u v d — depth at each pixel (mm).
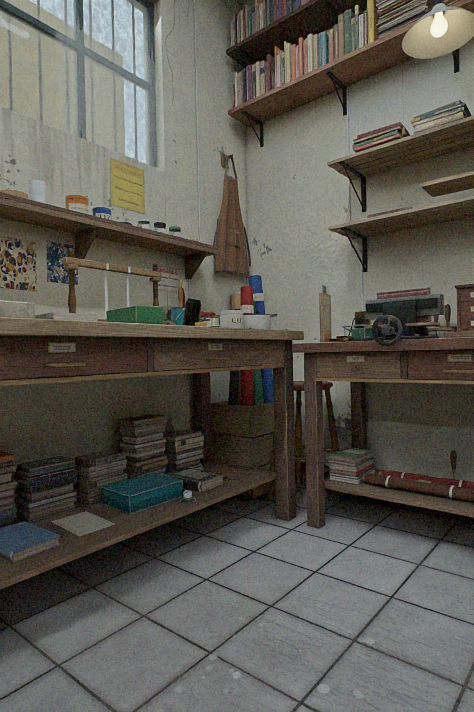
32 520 1663
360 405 2427
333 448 2486
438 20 1768
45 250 1927
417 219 2167
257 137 2948
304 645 1243
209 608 1434
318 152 2666
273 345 2086
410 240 2336
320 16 2502
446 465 2243
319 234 2671
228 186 2784
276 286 2873
